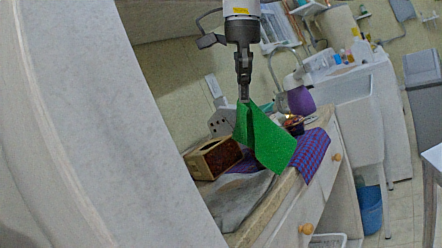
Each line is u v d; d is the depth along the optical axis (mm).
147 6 596
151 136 306
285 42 1992
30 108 290
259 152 535
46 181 392
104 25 284
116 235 238
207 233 332
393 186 1529
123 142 275
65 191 315
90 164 239
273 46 1927
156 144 309
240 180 575
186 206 319
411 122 2255
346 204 1130
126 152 275
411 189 1367
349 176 1058
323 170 782
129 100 294
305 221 614
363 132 1036
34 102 216
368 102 973
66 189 306
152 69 932
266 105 1190
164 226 286
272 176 559
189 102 1039
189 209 321
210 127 940
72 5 251
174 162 323
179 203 312
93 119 253
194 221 322
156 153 306
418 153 1617
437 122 1384
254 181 589
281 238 512
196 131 1031
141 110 304
